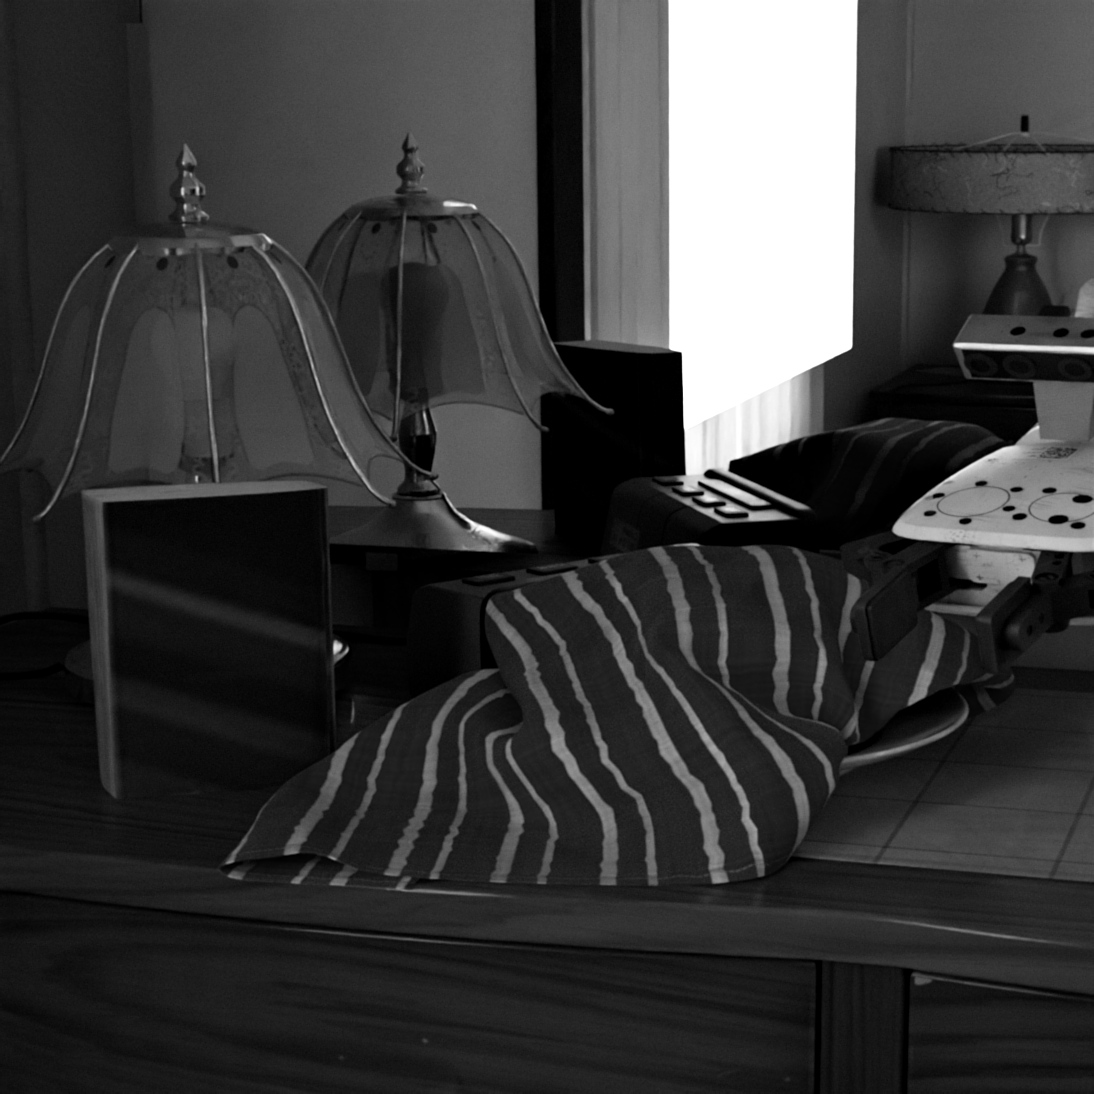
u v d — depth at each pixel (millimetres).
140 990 1158
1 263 1657
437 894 1094
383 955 1115
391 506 1363
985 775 1260
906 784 1245
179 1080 1163
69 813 1211
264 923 1130
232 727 1240
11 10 1627
